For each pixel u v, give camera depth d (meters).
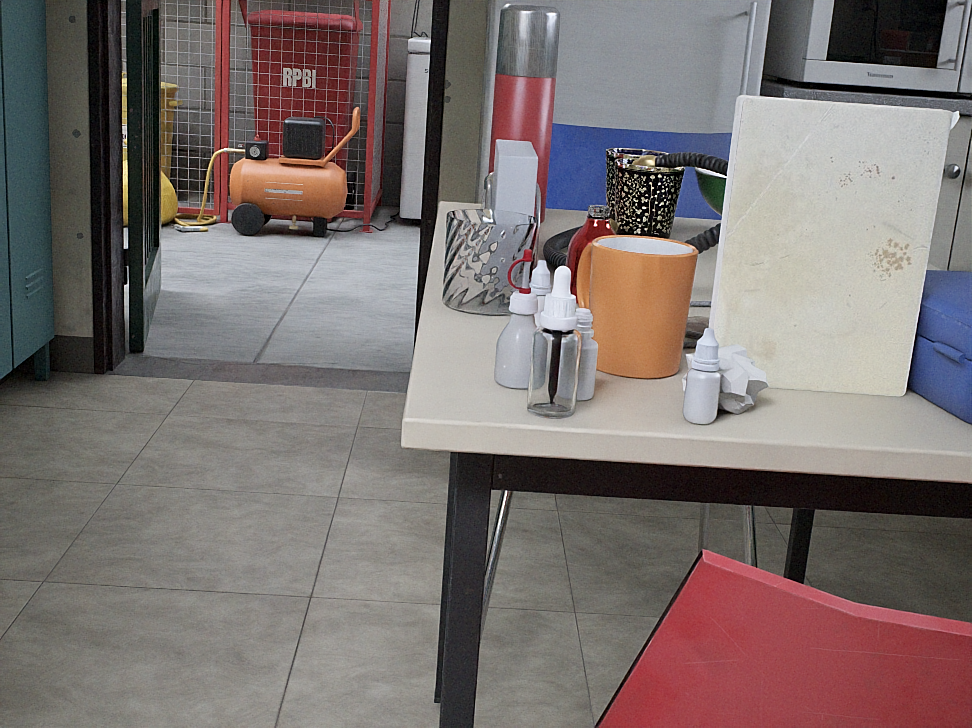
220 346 3.654
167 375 3.344
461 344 0.992
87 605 2.081
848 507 0.869
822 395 0.923
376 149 5.933
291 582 2.214
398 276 4.766
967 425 0.875
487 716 1.838
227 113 5.483
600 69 2.481
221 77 5.455
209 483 2.632
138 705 1.802
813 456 0.816
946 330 0.893
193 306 4.094
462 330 1.035
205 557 2.288
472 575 0.877
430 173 3.173
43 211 3.062
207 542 2.350
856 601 2.300
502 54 1.524
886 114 0.877
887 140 0.882
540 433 0.809
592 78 2.486
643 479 0.862
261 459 2.789
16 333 2.927
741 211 0.896
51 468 2.651
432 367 0.923
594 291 0.933
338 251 5.157
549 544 2.451
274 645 1.996
